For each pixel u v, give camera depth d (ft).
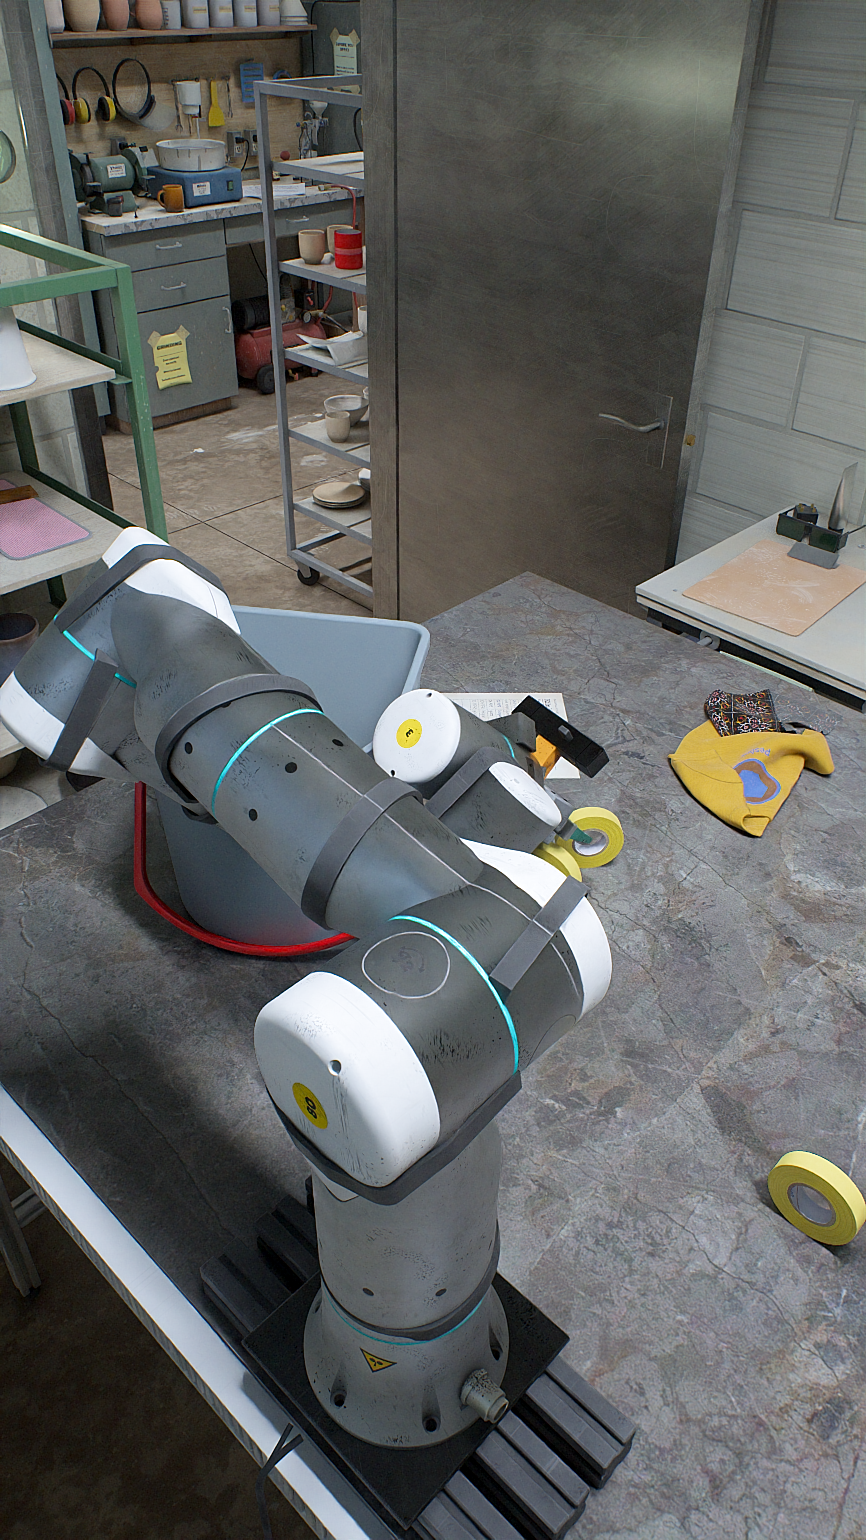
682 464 7.500
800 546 7.040
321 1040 1.876
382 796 2.286
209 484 14.988
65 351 5.779
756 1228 3.269
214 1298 3.033
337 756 2.348
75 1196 3.327
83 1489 5.260
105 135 15.619
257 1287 2.975
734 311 7.474
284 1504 5.223
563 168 7.220
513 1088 2.112
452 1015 1.963
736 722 5.313
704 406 7.942
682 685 5.673
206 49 16.103
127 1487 5.269
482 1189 2.225
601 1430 2.715
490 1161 2.255
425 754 3.432
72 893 4.367
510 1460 2.637
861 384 7.061
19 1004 3.909
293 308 17.913
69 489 6.588
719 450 8.000
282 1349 2.817
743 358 7.568
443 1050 1.935
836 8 6.270
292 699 2.453
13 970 4.037
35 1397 5.587
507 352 8.218
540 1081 3.680
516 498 8.765
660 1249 3.211
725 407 7.820
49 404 7.179
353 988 1.956
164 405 16.405
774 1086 3.679
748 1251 3.211
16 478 6.753
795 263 7.038
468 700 5.514
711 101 6.314
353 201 16.992
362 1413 2.634
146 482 5.899
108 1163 3.408
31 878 4.433
